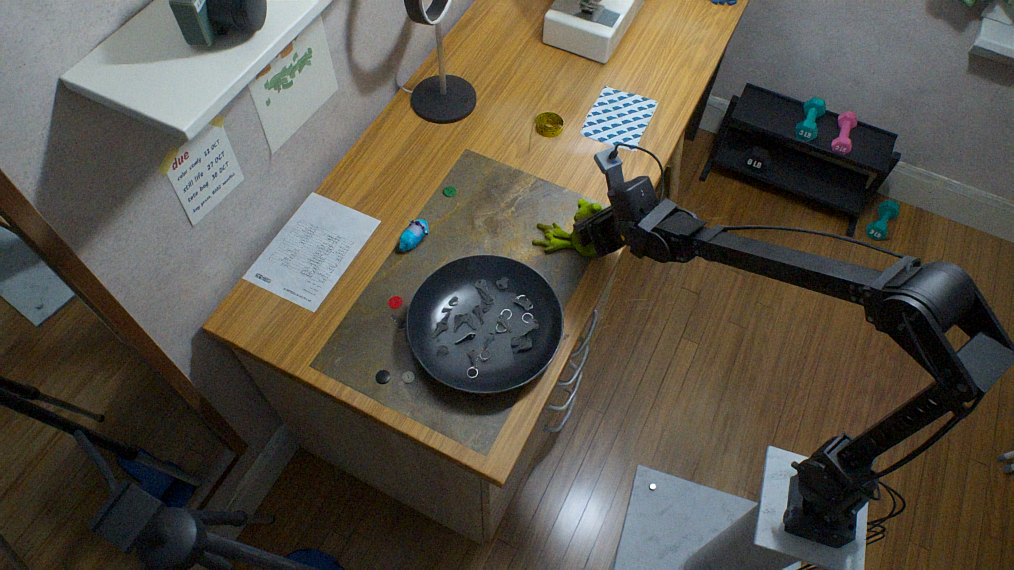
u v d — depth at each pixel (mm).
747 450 1937
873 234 2311
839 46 2110
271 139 1281
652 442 1946
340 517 1827
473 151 1516
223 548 950
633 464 1912
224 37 883
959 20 1889
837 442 1023
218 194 1204
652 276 2239
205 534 923
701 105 2407
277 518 1823
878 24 2003
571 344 1270
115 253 1046
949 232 2349
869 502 1863
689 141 2554
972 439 1960
